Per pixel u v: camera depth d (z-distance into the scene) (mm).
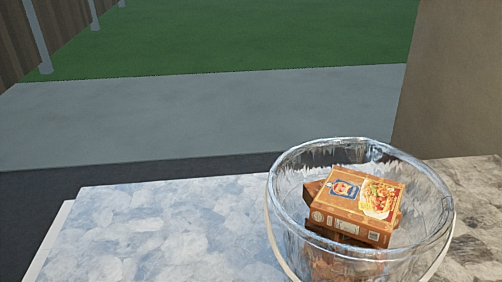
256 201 971
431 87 1992
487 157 1136
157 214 933
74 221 915
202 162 2396
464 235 855
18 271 1655
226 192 1005
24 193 2144
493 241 837
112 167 2362
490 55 1538
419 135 2151
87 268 788
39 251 836
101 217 926
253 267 784
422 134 2117
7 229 1888
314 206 575
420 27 2061
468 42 1669
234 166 2350
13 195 2129
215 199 980
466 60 1691
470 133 1698
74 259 810
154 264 795
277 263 792
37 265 801
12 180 2257
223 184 1037
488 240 840
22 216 1972
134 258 810
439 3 1868
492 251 812
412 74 2183
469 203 951
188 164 2378
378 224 539
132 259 808
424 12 2010
